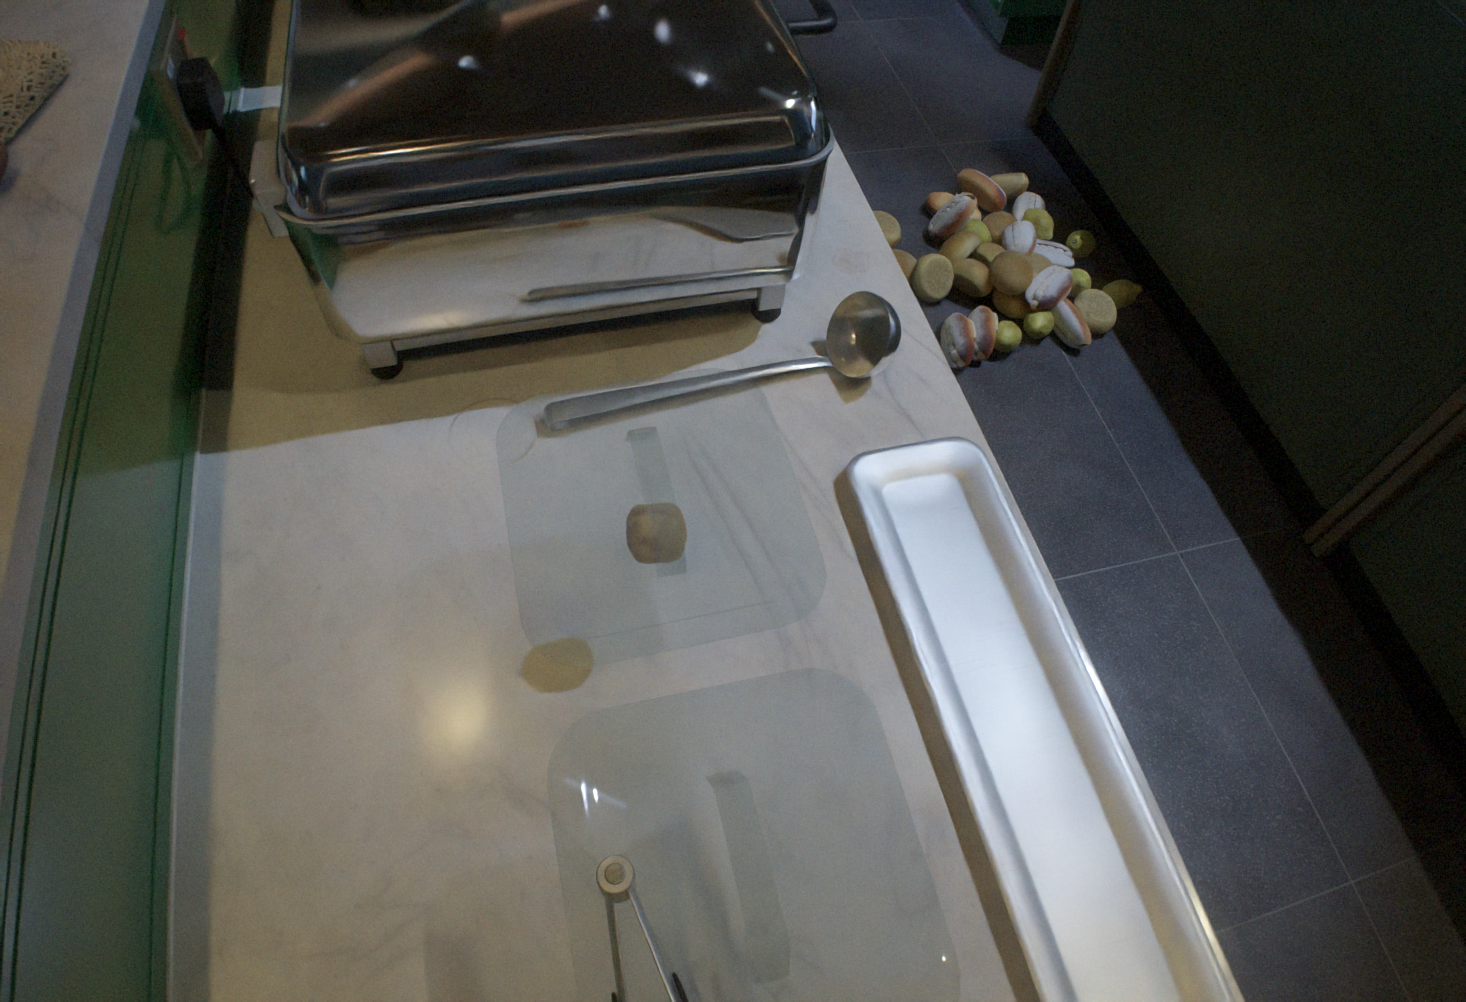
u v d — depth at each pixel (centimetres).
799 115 58.1
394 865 50.6
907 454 67.0
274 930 48.1
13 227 49.4
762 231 64.3
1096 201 211.6
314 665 56.8
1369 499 147.9
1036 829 53.5
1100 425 177.8
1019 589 62.0
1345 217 143.9
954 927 50.6
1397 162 132.1
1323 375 155.0
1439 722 142.3
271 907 48.8
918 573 62.8
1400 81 128.5
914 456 67.0
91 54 59.4
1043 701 58.1
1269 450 172.0
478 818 52.4
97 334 51.9
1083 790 55.0
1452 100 120.8
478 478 65.3
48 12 62.5
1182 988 48.8
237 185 81.6
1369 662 152.3
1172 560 161.5
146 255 60.7
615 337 73.5
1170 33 175.3
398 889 49.9
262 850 50.4
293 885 49.5
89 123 55.0
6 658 36.5
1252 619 155.7
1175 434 177.8
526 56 58.6
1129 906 51.3
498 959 48.3
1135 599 156.6
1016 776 55.3
